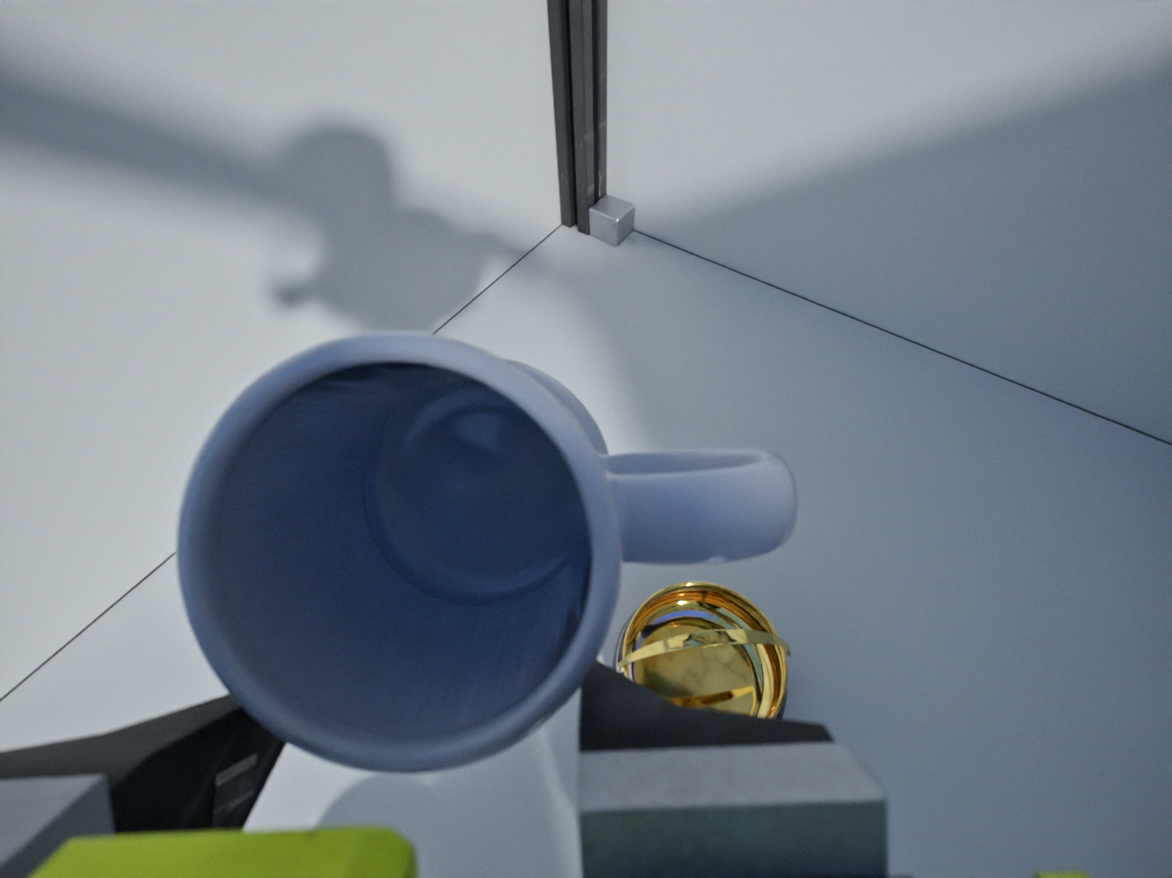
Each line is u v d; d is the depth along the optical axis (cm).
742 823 7.4
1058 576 45.4
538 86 58.5
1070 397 54.1
